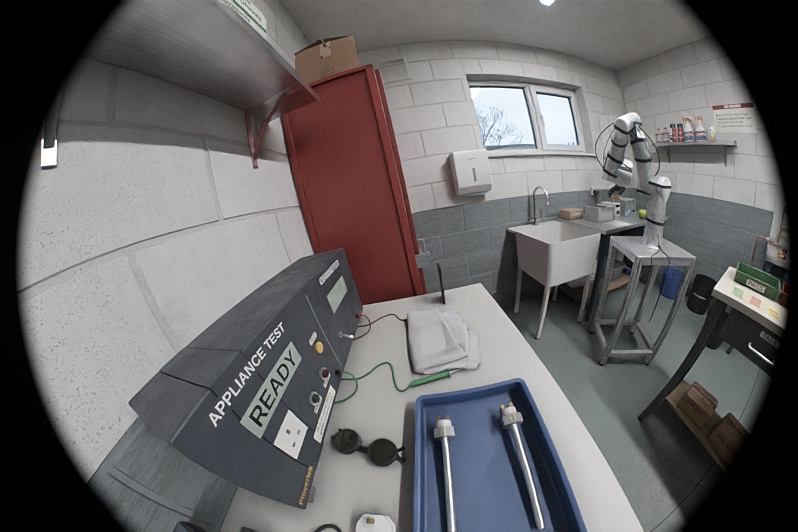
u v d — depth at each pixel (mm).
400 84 1193
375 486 187
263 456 131
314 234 748
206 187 287
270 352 218
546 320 1512
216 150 304
